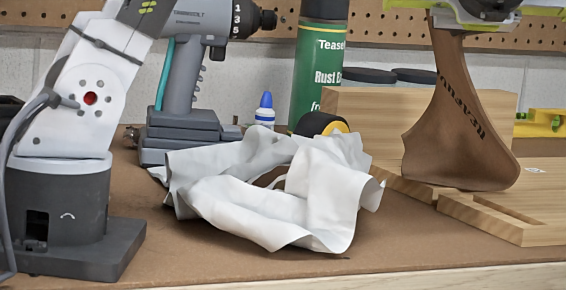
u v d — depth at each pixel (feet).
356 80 5.182
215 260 3.241
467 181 4.273
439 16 3.716
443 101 4.672
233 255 3.307
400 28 5.664
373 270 3.332
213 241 3.429
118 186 3.988
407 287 3.399
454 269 3.473
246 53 5.392
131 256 3.156
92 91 3.055
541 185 4.428
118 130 4.992
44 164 2.984
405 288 3.396
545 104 6.311
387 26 5.626
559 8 3.721
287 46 5.485
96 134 3.047
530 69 6.209
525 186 4.389
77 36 3.168
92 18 3.009
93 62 3.021
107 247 3.077
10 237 3.042
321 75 5.008
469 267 3.504
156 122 4.281
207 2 4.257
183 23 4.251
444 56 4.439
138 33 3.042
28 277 2.932
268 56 5.449
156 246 3.318
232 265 3.210
